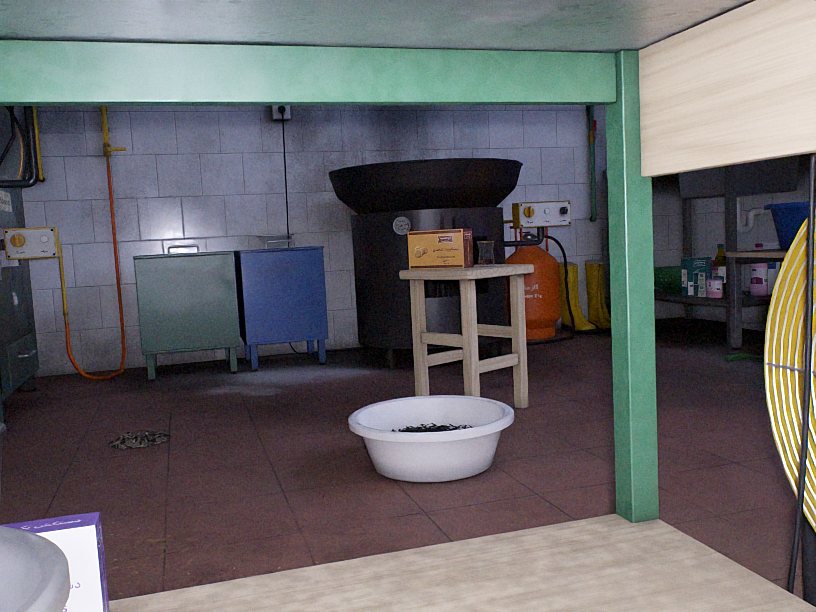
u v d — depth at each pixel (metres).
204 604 0.791
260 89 0.789
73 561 0.726
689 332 3.849
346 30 0.755
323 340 3.411
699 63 0.798
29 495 1.776
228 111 3.671
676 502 1.518
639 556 0.852
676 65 0.834
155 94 0.760
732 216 3.301
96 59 0.742
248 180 3.722
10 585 0.625
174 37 0.748
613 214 0.936
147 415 2.570
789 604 0.730
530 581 0.805
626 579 0.798
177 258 3.191
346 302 3.909
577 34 0.817
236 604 0.788
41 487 1.832
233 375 3.273
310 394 2.781
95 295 3.561
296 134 3.772
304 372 3.256
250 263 3.279
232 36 0.755
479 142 4.051
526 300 3.857
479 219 3.163
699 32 0.794
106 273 3.568
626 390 0.938
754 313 3.951
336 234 3.867
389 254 3.152
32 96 0.728
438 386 2.807
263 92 0.790
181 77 0.766
